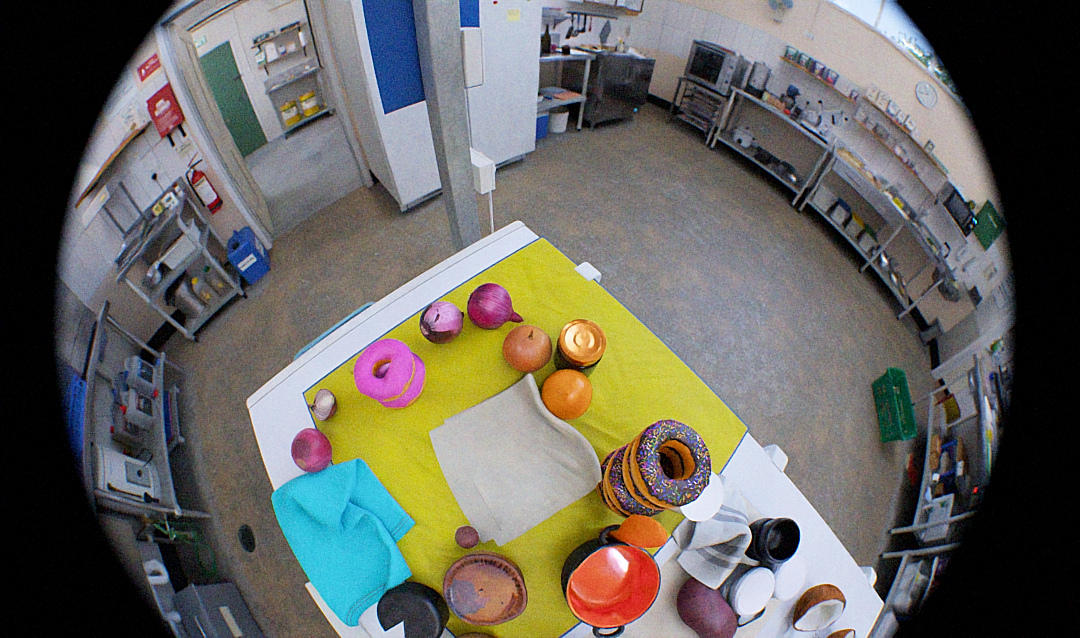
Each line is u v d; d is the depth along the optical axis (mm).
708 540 317
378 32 303
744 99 2518
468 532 342
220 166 1118
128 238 652
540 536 365
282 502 327
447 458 418
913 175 1195
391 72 380
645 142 2800
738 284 1792
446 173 580
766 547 267
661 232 1998
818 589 224
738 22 1854
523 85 1700
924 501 578
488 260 624
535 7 1225
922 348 1590
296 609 683
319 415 411
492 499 388
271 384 449
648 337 542
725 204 2299
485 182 624
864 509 912
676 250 1912
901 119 955
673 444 306
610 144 2686
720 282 1788
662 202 2198
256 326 1466
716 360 1489
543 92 2445
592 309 569
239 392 1229
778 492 381
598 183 2268
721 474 410
